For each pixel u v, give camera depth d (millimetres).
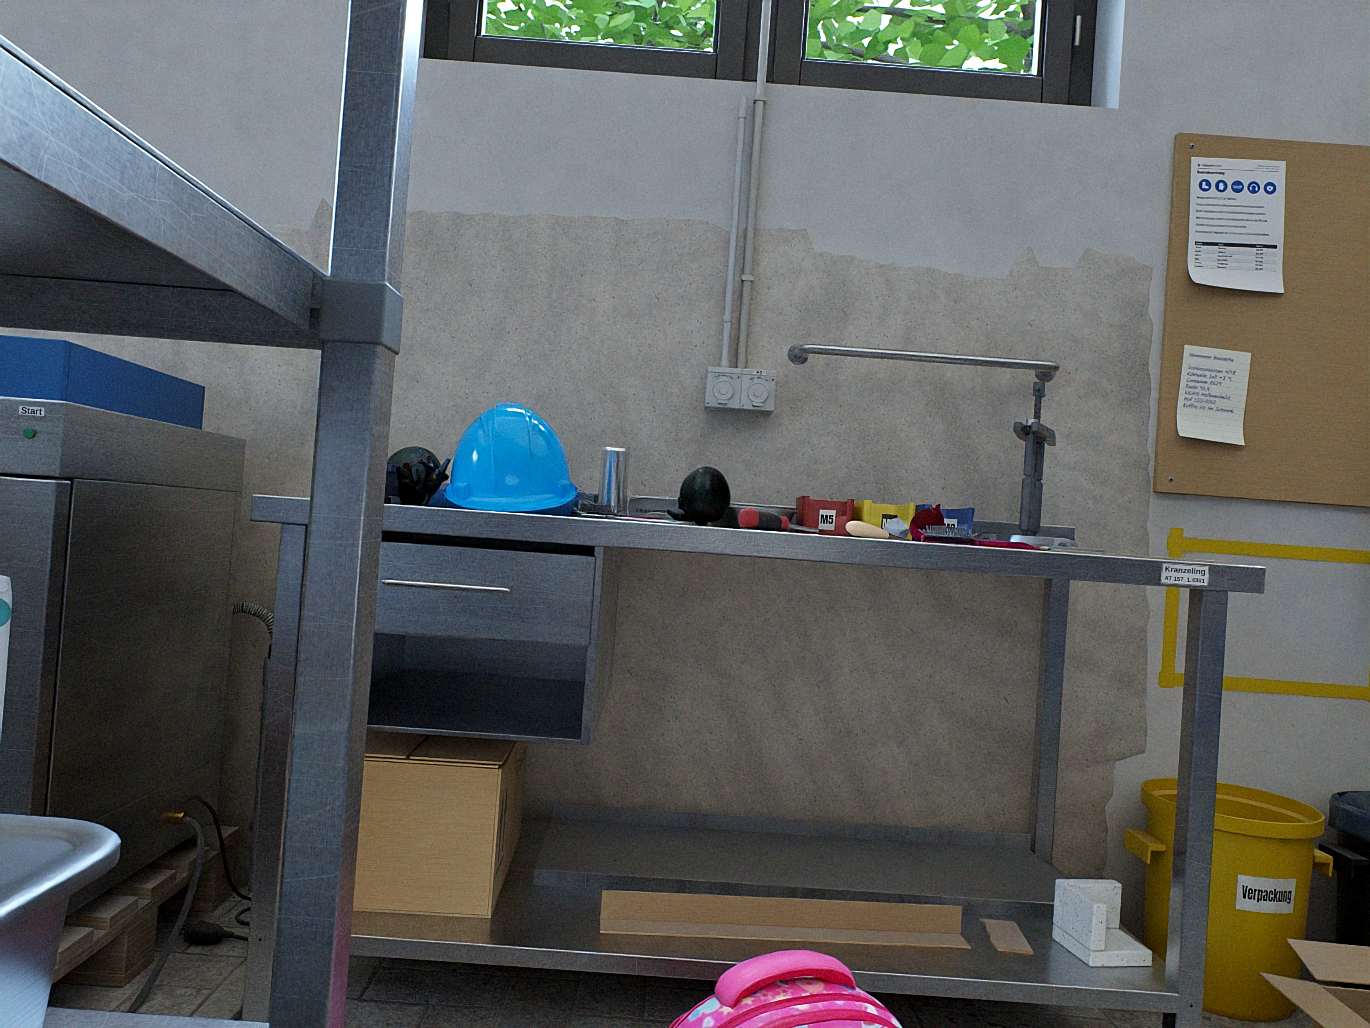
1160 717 2144
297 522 1427
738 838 1964
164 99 2161
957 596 2145
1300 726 2144
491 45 2298
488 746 1656
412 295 2153
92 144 294
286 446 2147
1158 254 2161
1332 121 2167
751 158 2162
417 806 1551
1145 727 2142
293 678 1464
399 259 507
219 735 1962
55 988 1627
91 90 2161
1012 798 2138
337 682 482
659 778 2137
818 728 2140
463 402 2150
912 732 2140
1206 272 2137
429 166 2160
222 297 532
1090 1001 1458
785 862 1839
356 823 502
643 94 2164
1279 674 2146
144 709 1667
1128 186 2164
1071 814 2138
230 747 2136
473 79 2164
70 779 1469
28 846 483
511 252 2156
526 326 2153
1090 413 2153
